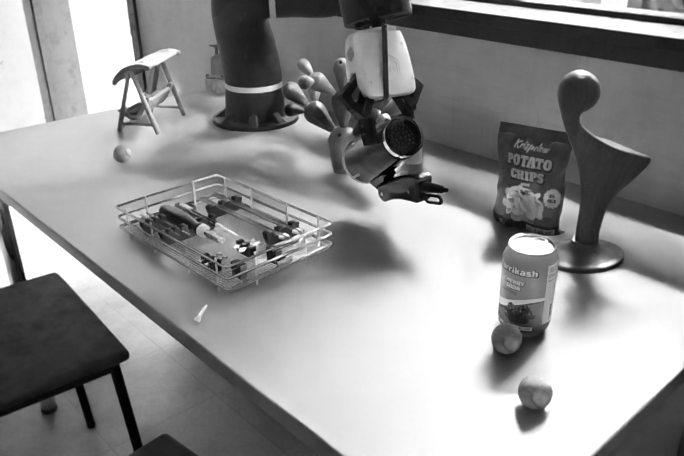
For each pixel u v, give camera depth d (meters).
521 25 1.301
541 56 1.317
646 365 0.811
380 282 0.990
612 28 1.184
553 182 1.084
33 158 1.474
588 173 0.976
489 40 1.378
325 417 0.734
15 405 1.237
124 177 1.370
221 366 0.827
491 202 1.243
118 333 2.213
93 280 2.521
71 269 2.597
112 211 1.222
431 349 0.843
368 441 0.702
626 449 1.446
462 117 1.501
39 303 1.489
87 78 3.760
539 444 0.696
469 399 0.759
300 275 1.010
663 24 1.215
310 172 1.386
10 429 1.817
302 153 1.488
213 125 1.676
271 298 0.953
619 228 1.142
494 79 1.411
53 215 1.208
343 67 1.296
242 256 1.065
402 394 0.767
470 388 0.776
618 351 0.836
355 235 1.127
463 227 1.151
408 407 0.748
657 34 1.130
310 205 1.238
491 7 1.415
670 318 0.900
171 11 2.251
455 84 1.488
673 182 1.203
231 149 1.516
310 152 1.494
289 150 1.507
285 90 1.356
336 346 0.850
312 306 0.933
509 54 1.368
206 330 0.884
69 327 1.405
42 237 2.844
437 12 1.436
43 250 2.739
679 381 0.804
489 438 0.704
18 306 1.479
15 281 1.693
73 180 1.357
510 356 0.829
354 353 0.837
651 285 0.976
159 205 1.244
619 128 1.246
